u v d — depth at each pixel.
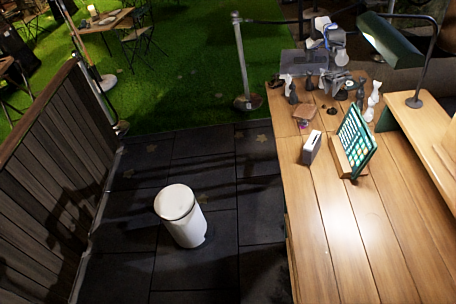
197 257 1.956
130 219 2.274
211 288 1.789
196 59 3.983
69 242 1.924
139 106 3.410
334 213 0.969
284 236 1.954
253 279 1.783
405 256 0.817
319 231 0.934
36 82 4.595
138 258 2.019
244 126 2.816
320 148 1.186
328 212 0.976
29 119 1.696
